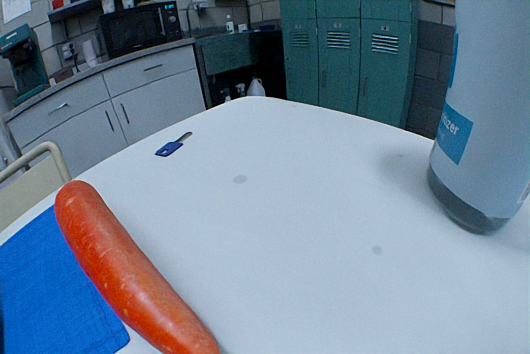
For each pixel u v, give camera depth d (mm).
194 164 184
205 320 79
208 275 98
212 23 1630
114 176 187
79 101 775
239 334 73
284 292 87
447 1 654
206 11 1529
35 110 610
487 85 55
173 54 1041
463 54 65
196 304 86
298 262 99
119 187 170
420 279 78
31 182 271
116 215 140
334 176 149
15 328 53
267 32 1459
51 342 56
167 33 1036
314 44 1229
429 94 1125
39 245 113
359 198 128
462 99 75
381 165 153
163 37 1032
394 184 134
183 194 152
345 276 89
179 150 210
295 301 83
